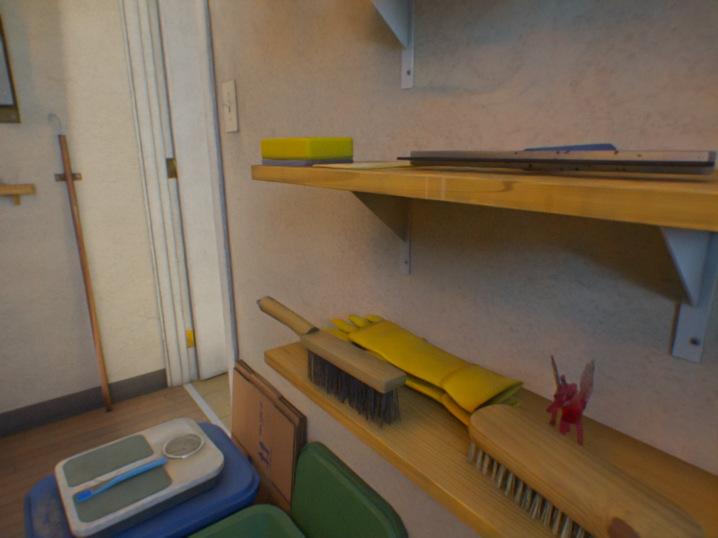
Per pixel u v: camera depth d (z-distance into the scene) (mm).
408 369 562
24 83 1677
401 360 580
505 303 578
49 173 1774
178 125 1961
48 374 1906
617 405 484
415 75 637
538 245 528
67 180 1789
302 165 544
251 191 1131
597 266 477
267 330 1191
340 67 768
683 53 390
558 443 394
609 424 495
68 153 1783
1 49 1535
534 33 491
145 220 2012
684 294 415
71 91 1765
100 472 1045
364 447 902
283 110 942
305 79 859
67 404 1968
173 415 1978
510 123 531
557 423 500
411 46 629
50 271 1839
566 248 501
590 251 481
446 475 424
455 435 482
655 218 238
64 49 1727
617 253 459
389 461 468
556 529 358
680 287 420
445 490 406
